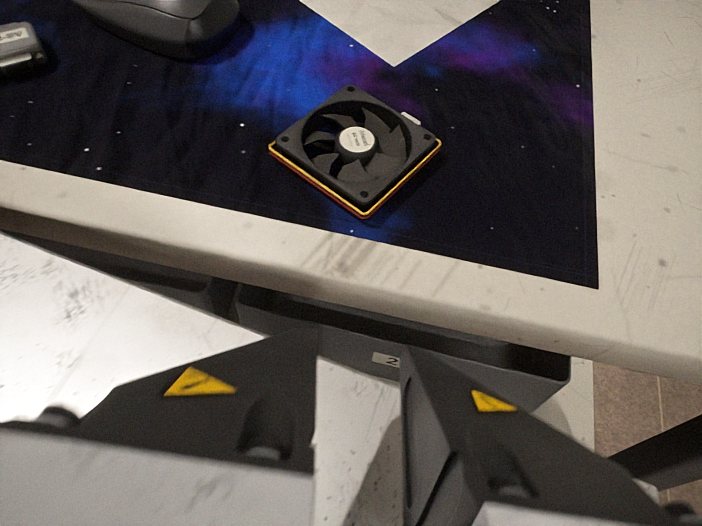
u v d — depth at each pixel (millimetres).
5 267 197
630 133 309
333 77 313
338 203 262
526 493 76
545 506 74
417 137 272
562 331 242
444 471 88
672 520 77
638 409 1118
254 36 328
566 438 98
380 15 347
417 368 118
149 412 76
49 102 287
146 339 187
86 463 62
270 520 61
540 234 265
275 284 262
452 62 328
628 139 306
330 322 748
